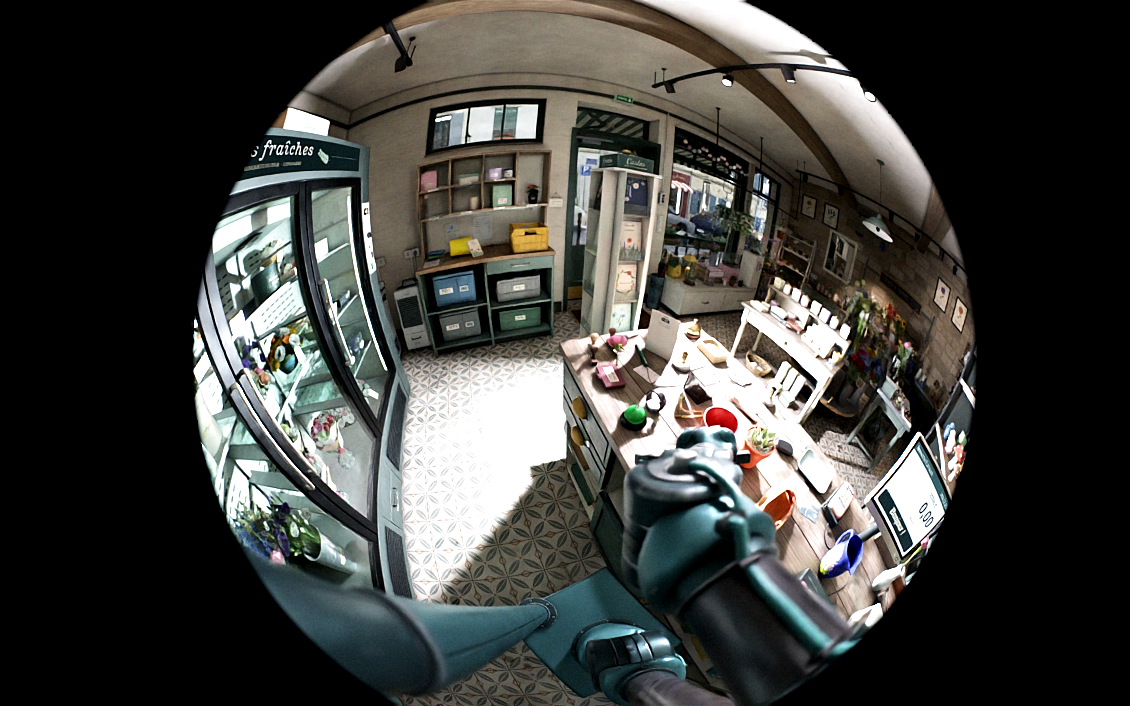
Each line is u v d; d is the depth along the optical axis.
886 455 1.231
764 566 0.066
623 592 0.417
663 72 1.072
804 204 3.042
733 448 0.313
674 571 0.085
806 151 1.498
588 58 1.019
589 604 0.390
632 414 0.677
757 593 0.052
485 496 1.337
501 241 2.423
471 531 1.136
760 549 0.075
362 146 0.631
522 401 1.995
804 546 0.339
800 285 3.774
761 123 1.479
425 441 1.577
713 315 3.506
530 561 1.050
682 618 0.074
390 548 0.730
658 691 0.061
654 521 0.125
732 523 0.084
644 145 2.285
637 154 2.486
